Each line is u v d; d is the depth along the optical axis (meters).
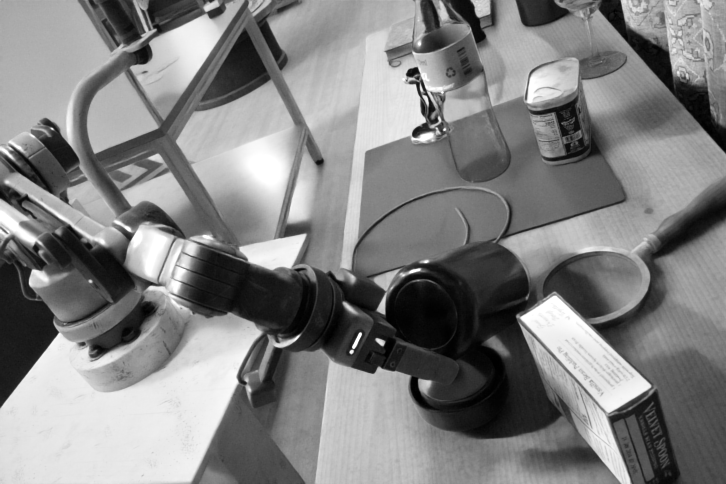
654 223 0.604
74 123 0.864
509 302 0.509
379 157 0.932
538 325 0.442
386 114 1.051
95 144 1.771
